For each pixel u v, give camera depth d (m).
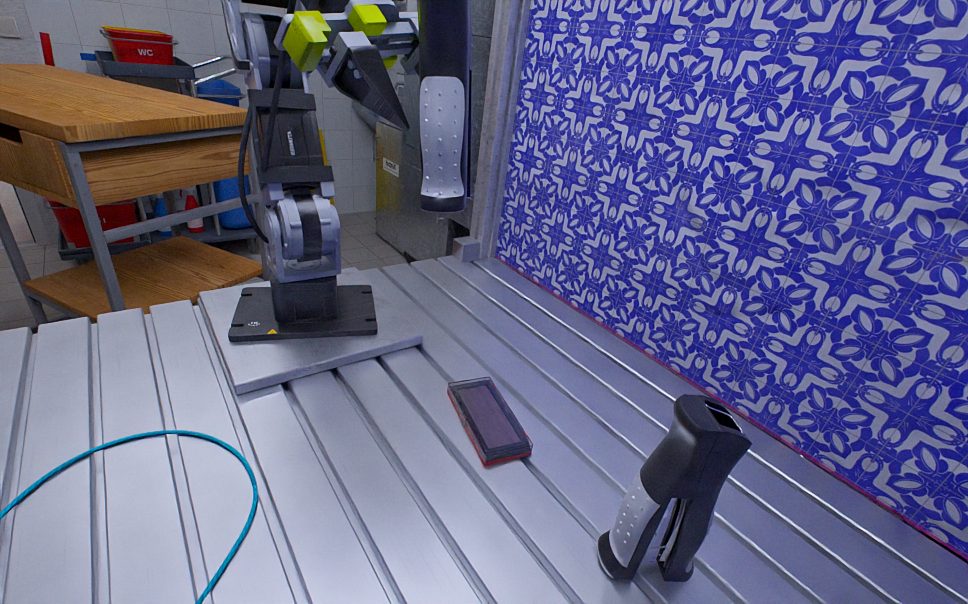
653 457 0.347
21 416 0.472
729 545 0.420
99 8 2.287
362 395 0.537
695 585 0.384
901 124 0.409
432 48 0.331
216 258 1.639
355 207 3.577
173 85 2.592
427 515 0.426
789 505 0.467
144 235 2.483
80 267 1.481
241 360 0.544
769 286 0.525
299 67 0.331
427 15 0.323
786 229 0.500
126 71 2.035
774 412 0.550
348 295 0.685
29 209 2.478
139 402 0.490
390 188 2.898
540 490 0.449
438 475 0.451
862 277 0.455
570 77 0.689
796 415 0.531
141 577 0.342
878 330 0.453
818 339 0.497
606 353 0.674
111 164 1.102
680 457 0.320
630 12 0.592
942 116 0.388
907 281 0.428
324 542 0.380
